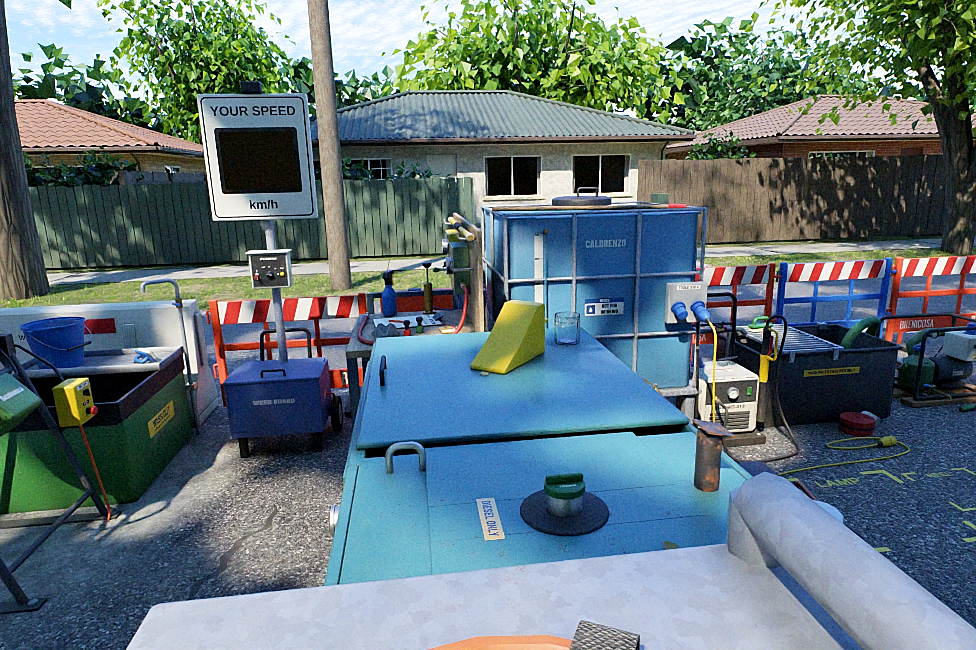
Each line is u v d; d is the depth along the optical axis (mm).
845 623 231
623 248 2935
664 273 2975
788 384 3603
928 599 214
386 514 974
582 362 1691
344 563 852
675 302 2963
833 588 236
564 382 1531
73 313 3700
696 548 316
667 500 991
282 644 257
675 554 312
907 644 203
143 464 3051
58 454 2845
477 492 1030
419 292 3675
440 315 2901
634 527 918
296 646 256
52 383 3540
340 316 3989
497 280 3245
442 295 3987
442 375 1607
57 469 2861
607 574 297
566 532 902
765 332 3390
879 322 3822
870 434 3508
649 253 2959
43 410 2670
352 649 253
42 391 3442
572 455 1158
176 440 3478
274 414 3351
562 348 1833
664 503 983
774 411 3634
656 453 1165
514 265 2884
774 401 3617
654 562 306
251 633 264
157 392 3260
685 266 3000
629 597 281
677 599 279
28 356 3704
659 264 2979
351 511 988
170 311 3774
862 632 219
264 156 3288
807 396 3641
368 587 292
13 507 2874
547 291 2933
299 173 3334
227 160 3268
